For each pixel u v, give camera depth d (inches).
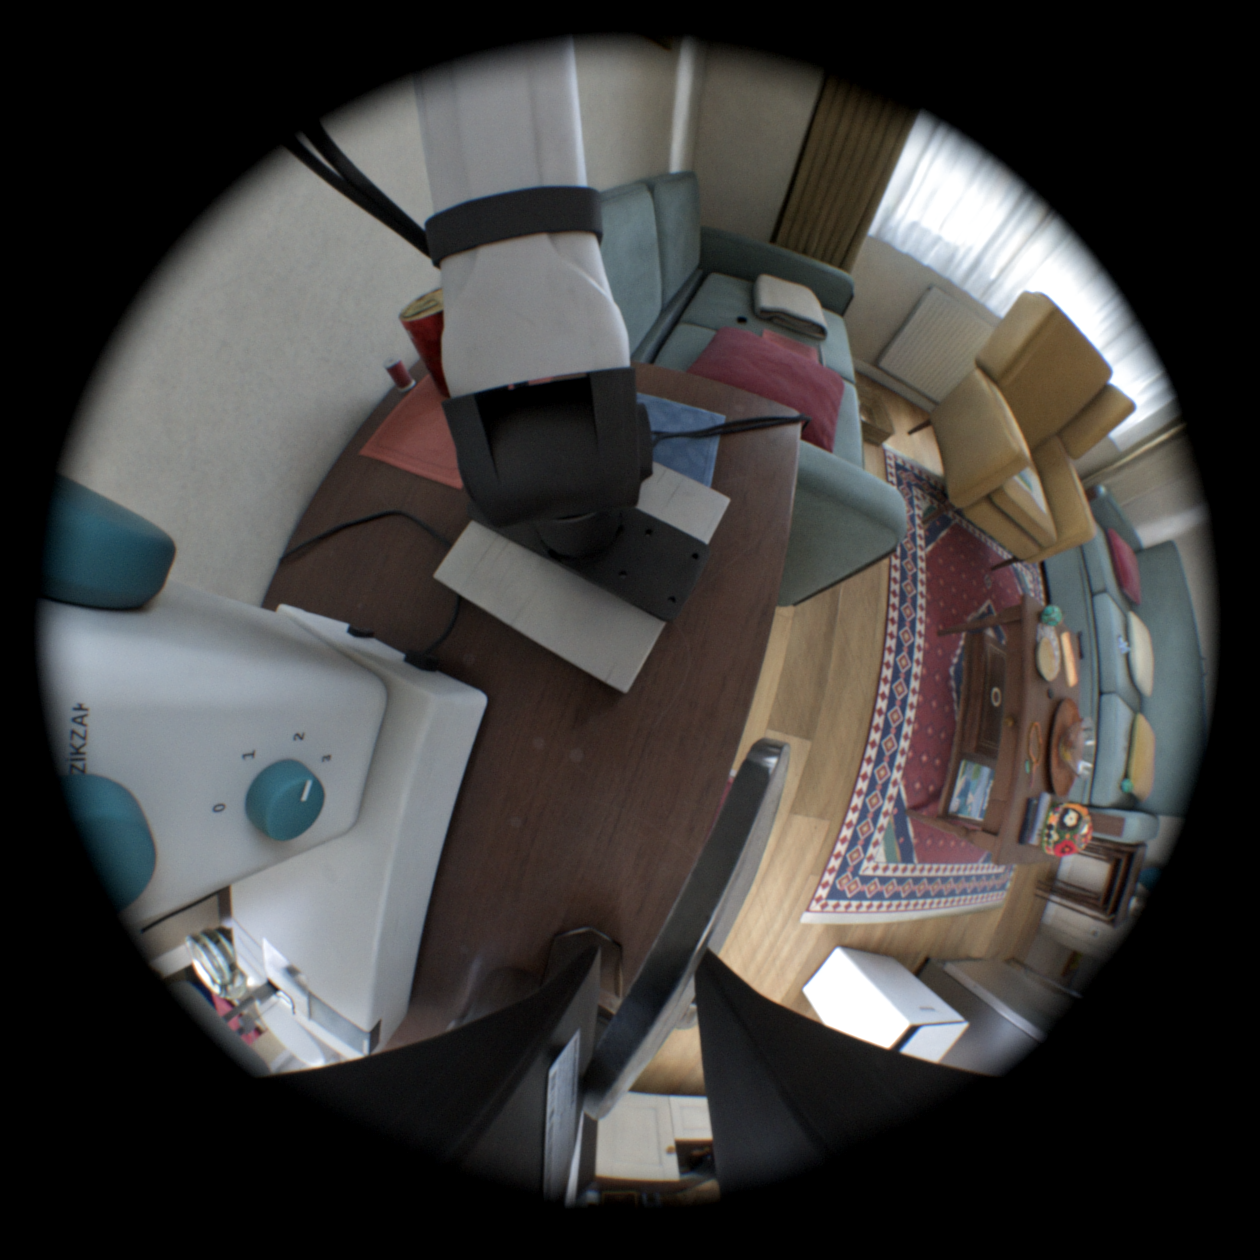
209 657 2.02
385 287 8.69
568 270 2.36
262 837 2.49
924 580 42.38
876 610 41.25
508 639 9.41
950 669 39.00
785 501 10.70
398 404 11.86
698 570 8.99
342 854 4.81
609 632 8.95
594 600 9.15
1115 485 23.61
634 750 8.77
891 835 33.31
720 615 9.69
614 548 9.09
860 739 37.05
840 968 25.69
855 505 17.65
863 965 24.48
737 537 10.30
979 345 30.67
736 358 22.64
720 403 11.78
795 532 21.73
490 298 2.44
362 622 9.42
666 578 8.91
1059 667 21.39
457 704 6.82
